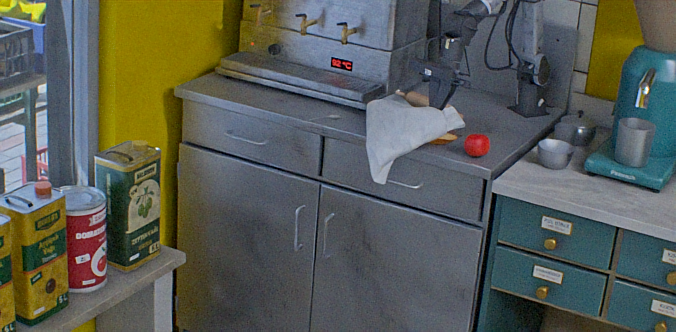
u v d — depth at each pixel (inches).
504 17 121.87
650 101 104.51
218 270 124.48
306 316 120.03
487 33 123.50
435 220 108.16
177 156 125.98
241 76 121.00
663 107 104.43
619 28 116.05
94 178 116.88
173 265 112.71
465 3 124.23
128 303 115.44
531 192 100.28
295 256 118.27
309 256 117.32
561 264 101.91
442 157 104.79
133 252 108.86
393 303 113.68
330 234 115.06
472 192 105.16
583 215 98.29
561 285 102.39
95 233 102.71
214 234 123.14
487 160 104.72
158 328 115.20
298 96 118.55
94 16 110.08
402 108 106.74
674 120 105.30
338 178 112.44
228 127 117.59
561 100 121.42
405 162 107.91
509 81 123.92
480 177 103.37
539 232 101.93
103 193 104.72
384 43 116.25
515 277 104.64
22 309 96.87
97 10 110.26
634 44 115.73
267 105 114.96
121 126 115.08
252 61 121.92
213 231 123.08
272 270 120.47
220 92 117.87
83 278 103.59
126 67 113.28
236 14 129.48
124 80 113.54
